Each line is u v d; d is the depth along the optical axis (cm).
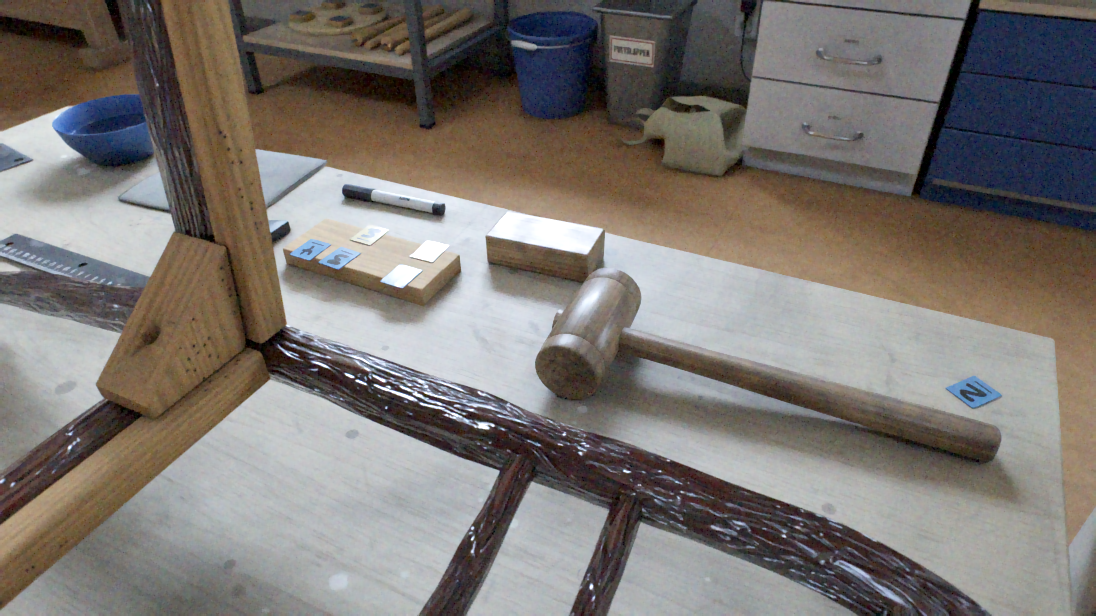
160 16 35.9
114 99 91.4
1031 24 154.7
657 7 207.6
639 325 61.0
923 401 53.4
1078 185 167.1
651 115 210.7
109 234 74.4
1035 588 41.4
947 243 172.1
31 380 56.9
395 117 238.2
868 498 46.6
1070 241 171.8
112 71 278.8
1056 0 153.7
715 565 42.9
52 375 57.3
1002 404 53.0
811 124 186.6
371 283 65.2
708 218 183.2
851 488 47.2
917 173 183.4
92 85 267.0
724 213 185.1
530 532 45.0
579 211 187.2
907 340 58.9
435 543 44.5
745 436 50.9
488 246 67.7
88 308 52.5
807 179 198.9
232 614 41.0
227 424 52.8
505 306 63.5
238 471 49.2
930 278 160.9
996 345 58.2
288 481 48.5
